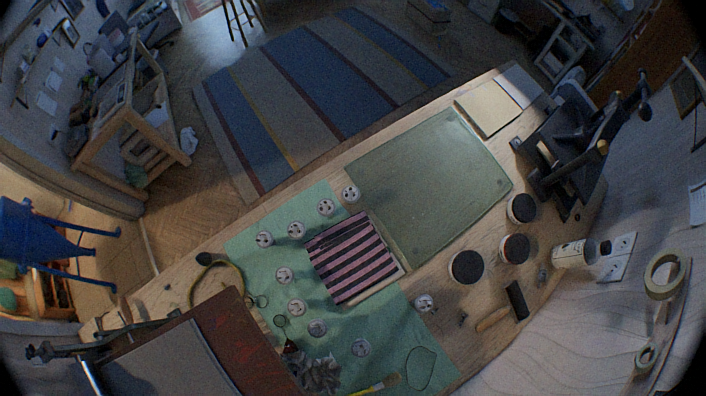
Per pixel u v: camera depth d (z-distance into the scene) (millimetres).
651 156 329
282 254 513
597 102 837
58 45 564
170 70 1921
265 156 1539
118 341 285
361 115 1623
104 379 203
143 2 1994
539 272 461
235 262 507
